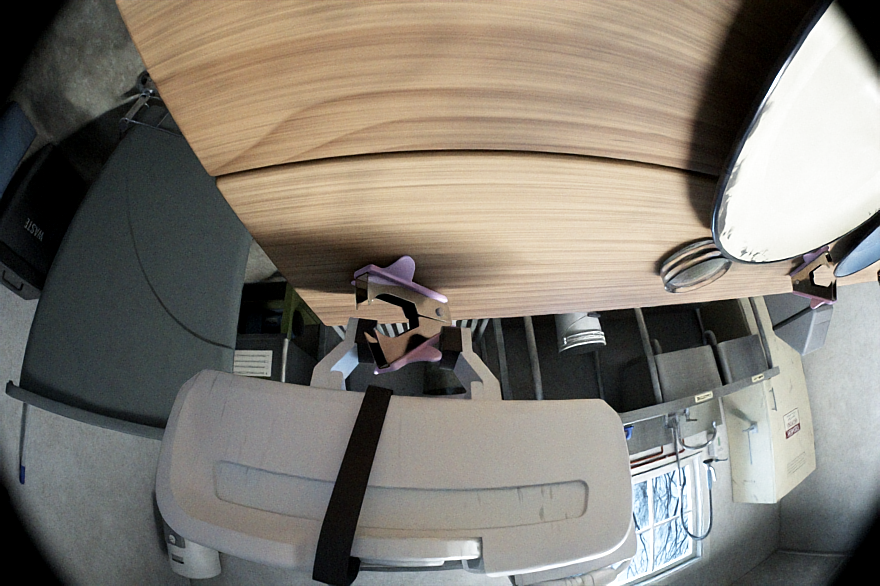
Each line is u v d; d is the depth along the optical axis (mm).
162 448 84
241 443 99
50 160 517
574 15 56
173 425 92
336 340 1990
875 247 148
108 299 378
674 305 1963
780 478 1168
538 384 1305
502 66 71
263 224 121
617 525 98
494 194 119
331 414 116
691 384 1317
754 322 1647
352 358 155
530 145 97
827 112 54
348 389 1807
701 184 111
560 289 202
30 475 400
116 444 1047
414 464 109
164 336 445
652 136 90
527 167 106
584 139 94
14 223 388
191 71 56
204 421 100
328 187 108
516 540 93
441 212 126
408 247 148
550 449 120
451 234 141
